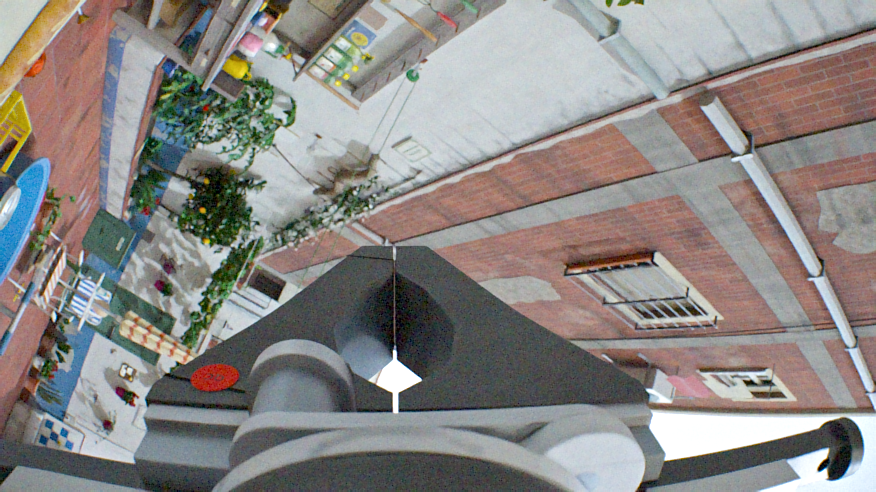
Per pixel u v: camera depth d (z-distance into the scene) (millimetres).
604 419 61
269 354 74
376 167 4235
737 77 2324
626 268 4268
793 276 3628
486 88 3083
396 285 138
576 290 5296
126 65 3026
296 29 3119
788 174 2754
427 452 52
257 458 54
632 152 3190
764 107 2420
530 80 2894
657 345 5817
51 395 6681
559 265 4938
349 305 117
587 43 2502
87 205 5834
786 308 4060
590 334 6265
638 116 2880
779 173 2785
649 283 4799
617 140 3147
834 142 2348
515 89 3004
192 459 71
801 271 3526
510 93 3050
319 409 68
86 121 3496
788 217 2914
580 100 2891
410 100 3433
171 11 2543
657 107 2765
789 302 3957
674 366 6274
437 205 4728
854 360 4126
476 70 2972
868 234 2810
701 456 83
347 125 3956
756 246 3496
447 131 3607
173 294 8125
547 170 3694
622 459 61
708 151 2903
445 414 63
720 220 3416
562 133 3176
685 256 4006
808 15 1771
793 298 3879
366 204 5023
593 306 5501
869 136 2175
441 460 51
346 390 76
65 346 6872
